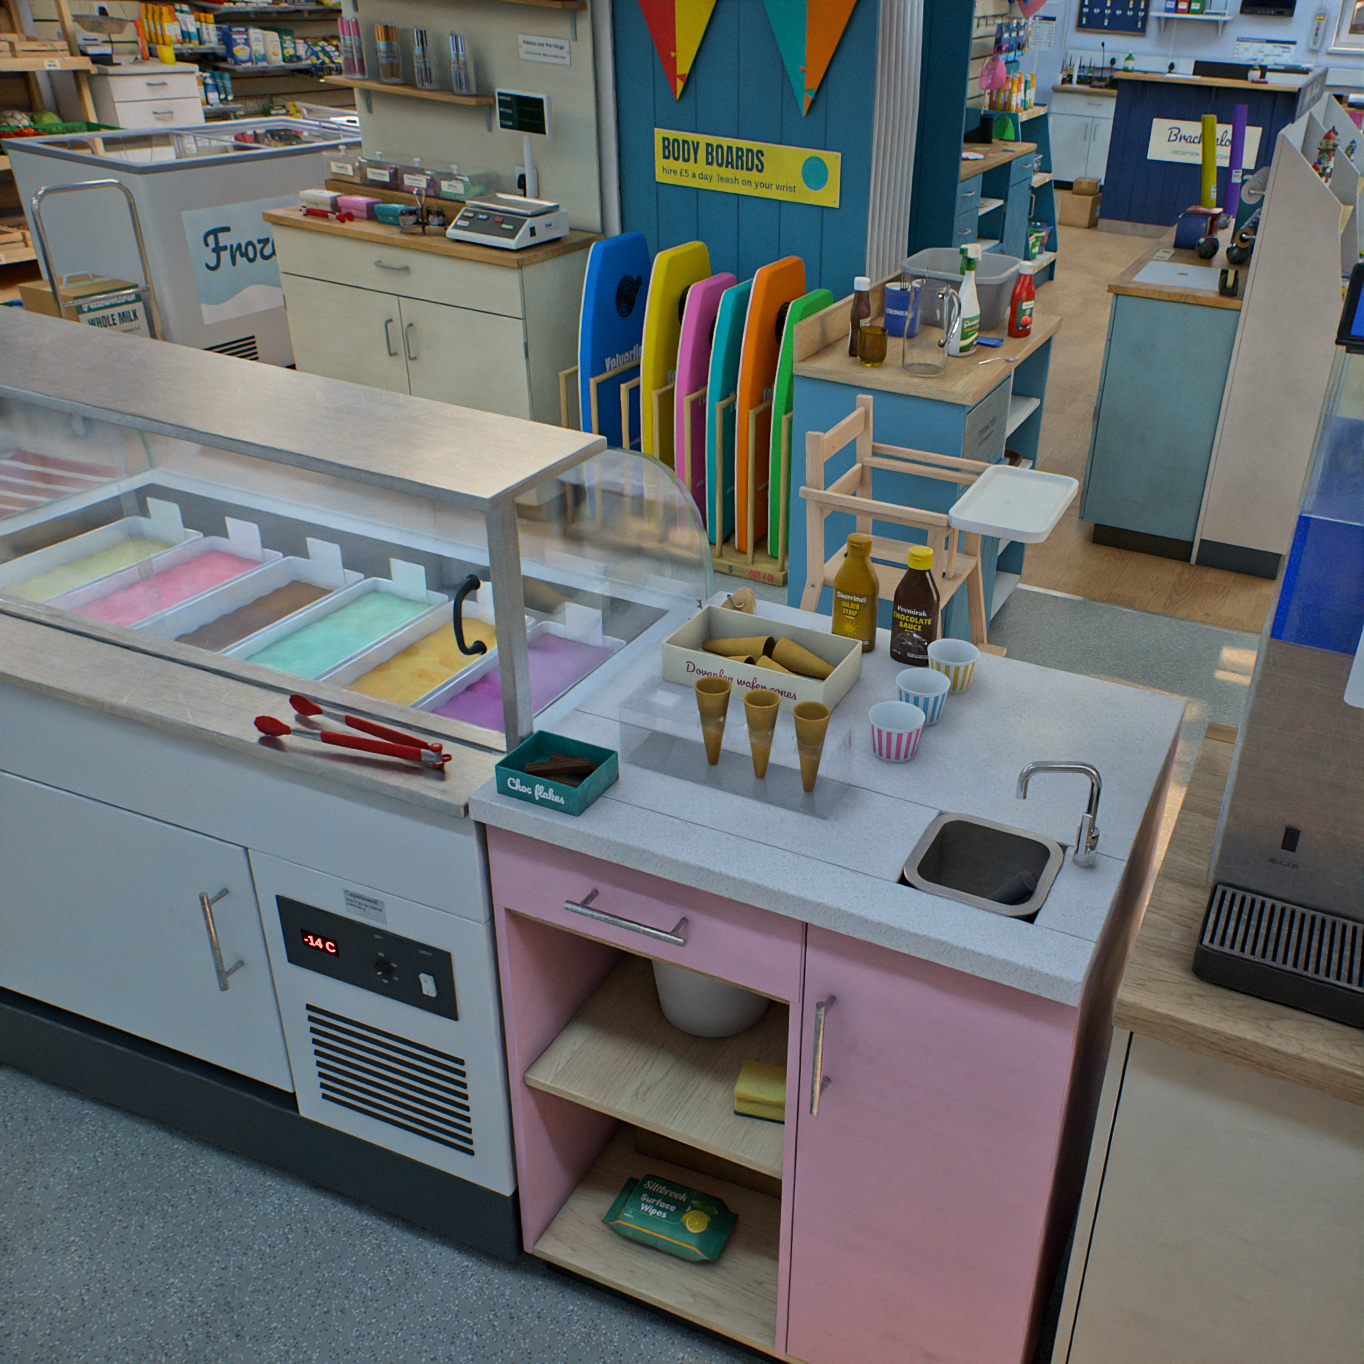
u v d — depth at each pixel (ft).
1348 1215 4.874
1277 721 4.661
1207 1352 5.452
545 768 5.463
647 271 15.212
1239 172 20.773
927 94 16.919
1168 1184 5.139
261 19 29.110
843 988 5.252
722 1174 7.276
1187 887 5.254
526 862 5.627
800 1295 6.212
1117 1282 5.476
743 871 5.112
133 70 25.032
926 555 6.385
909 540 11.663
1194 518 15.811
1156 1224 5.254
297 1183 7.565
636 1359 6.753
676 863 5.170
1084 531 16.772
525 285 14.506
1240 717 12.838
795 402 11.496
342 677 6.763
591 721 6.009
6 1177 7.541
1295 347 14.544
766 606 7.155
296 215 15.187
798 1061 5.543
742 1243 6.968
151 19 26.309
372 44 15.694
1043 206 28.756
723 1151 6.034
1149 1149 5.099
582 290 15.543
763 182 14.811
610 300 14.635
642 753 5.802
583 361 14.607
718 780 5.652
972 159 22.812
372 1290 7.016
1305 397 14.728
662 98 14.866
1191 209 17.276
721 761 5.783
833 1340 6.263
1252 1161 4.934
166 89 25.787
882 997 5.193
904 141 15.668
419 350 15.295
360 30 15.676
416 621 7.284
